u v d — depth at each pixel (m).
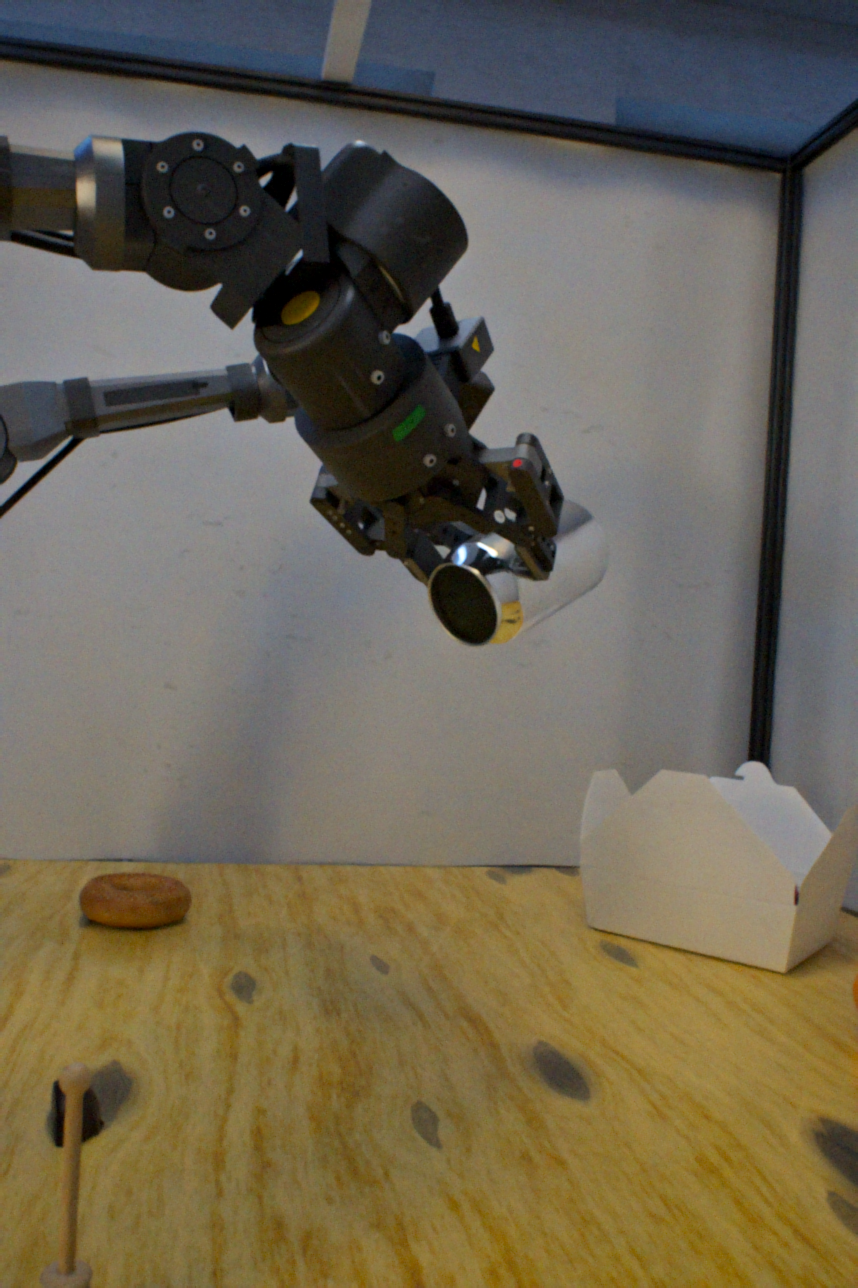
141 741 1.233
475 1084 0.671
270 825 1.256
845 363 1.228
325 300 0.477
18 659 1.194
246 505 1.244
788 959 0.928
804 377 1.322
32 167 0.429
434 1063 0.700
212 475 1.230
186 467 1.228
